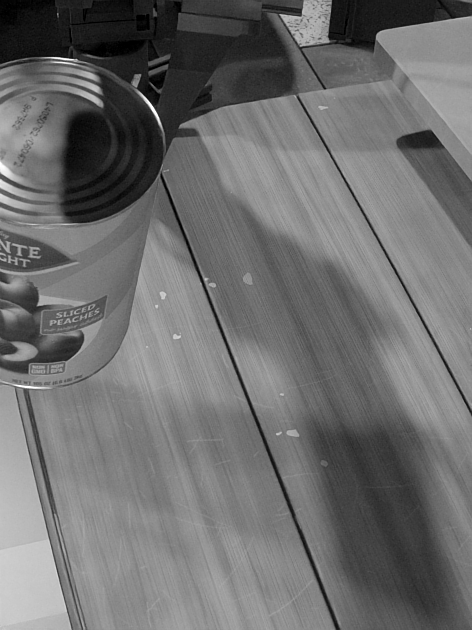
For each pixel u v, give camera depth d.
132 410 0.660
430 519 0.614
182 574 0.585
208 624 0.565
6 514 0.602
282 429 0.654
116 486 0.623
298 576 0.587
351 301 0.727
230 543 0.600
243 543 0.600
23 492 0.612
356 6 2.183
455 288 0.739
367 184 0.808
